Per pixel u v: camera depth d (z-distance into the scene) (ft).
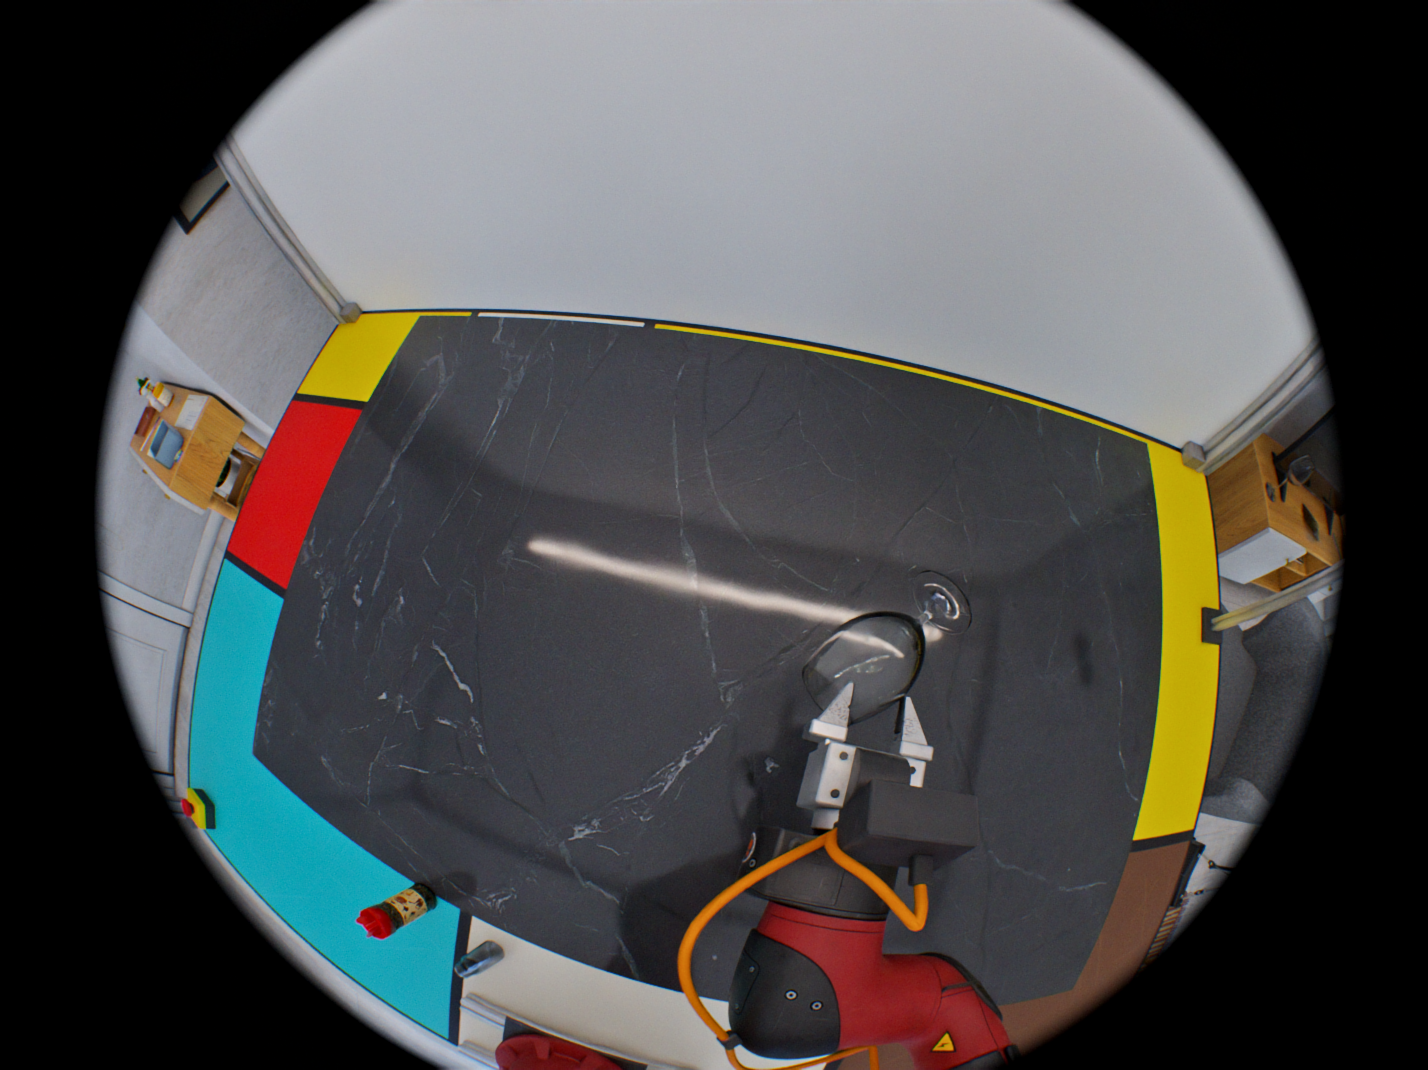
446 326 2.694
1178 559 1.877
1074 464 2.105
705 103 1.333
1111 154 0.967
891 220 1.636
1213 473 3.757
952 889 1.451
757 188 1.661
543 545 2.105
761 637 1.910
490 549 2.112
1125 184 1.040
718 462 2.204
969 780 1.628
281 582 2.120
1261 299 1.008
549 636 1.953
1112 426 2.187
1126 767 1.534
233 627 2.023
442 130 1.480
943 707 1.752
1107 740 1.601
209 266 1.926
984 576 1.937
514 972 1.371
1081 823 1.473
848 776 0.961
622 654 1.913
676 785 1.710
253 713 1.821
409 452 2.349
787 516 2.091
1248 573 3.419
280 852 1.501
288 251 2.092
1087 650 1.768
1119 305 1.536
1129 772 1.521
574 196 1.841
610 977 1.382
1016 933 1.308
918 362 2.360
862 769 0.917
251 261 2.349
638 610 1.977
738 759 1.738
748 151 1.504
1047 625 1.831
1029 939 1.280
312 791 1.666
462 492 2.232
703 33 1.055
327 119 1.278
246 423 3.400
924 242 1.683
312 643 1.970
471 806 1.682
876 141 1.330
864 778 0.905
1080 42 0.636
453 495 2.229
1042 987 1.130
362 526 2.202
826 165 1.486
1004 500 2.058
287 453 2.465
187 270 1.708
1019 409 2.235
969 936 1.344
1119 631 1.779
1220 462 1.871
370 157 1.581
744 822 1.642
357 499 2.267
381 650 1.951
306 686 1.882
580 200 1.861
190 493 2.618
